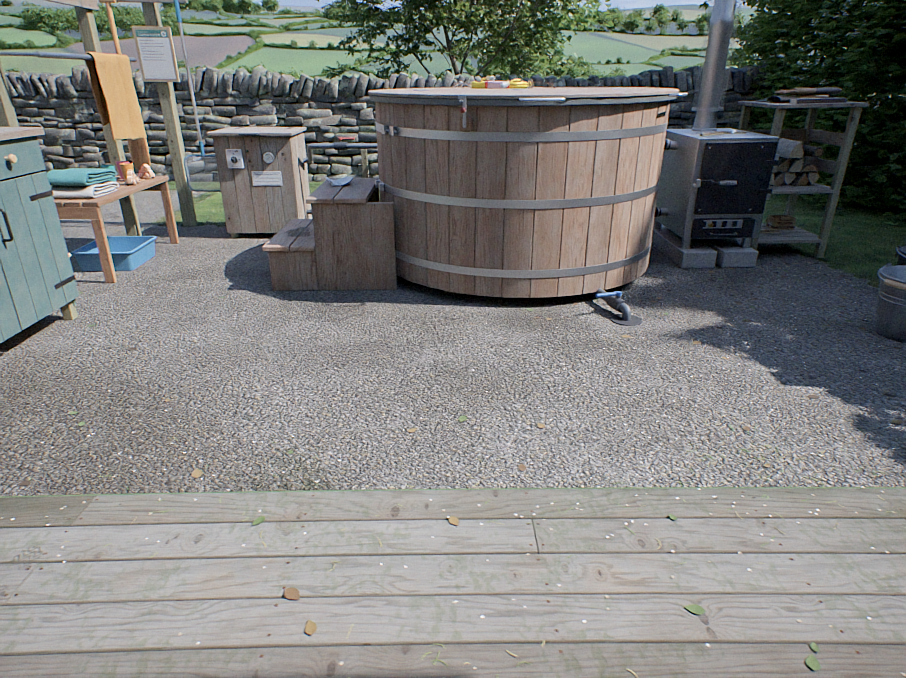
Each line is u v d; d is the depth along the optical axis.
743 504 1.676
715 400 2.205
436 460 1.866
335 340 2.714
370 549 1.518
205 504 1.682
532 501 1.685
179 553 1.513
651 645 1.266
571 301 3.169
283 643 1.274
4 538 1.572
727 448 1.924
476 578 1.431
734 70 6.459
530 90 3.312
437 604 1.361
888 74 4.707
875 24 4.846
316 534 1.569
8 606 1.374
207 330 2.825
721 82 3.738
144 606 1.366
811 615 1.339
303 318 2.961
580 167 2.834
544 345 2.655
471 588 1.403
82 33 3.790
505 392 2.263
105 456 1.899
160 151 6.643
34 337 2.757
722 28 3.613
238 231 4.379
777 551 1.517
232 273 3.635
